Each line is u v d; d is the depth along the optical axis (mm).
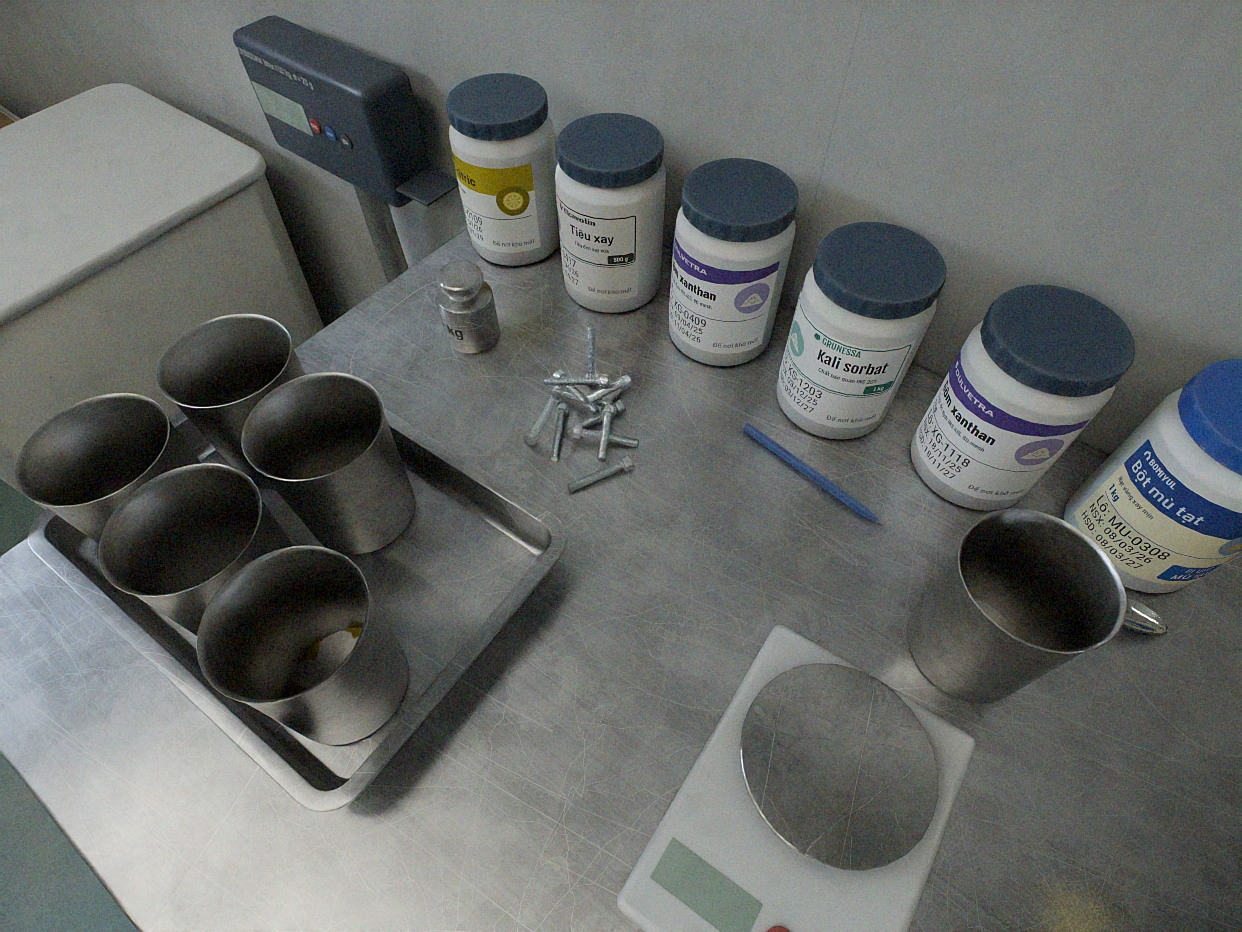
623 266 655
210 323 532
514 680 491
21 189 1074
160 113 1201
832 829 395
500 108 637
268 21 860
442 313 641
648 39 615
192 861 427
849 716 431
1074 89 451
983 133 501
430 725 473
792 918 380
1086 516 530
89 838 434
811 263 667
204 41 1096
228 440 518
